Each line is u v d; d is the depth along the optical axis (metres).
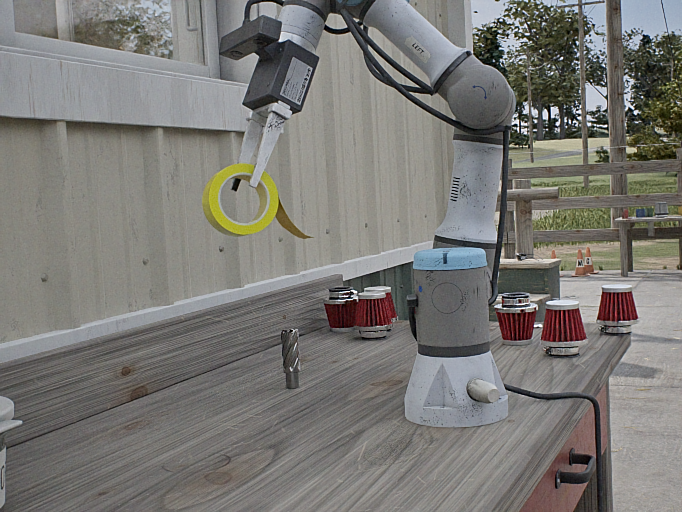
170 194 1.529
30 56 1.204
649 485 3.393
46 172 1.257
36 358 1.155
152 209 1.472
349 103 2.216
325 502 0.863
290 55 1.217
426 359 1.127
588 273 10.526
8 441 1.110
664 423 4.206
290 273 1.901
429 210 2.727
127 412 1.264
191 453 1.048
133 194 1.438
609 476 1.763
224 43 1.261
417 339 1.148
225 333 1.568
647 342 6.189
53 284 1.268
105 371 1.277
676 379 5.065
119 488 0.936
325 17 1.270
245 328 1.629
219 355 1.549
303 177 1.977
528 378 1.343
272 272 1.843
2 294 1.184
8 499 0.920
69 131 1.306
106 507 0.881
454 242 1.220
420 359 1.138
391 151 2.469
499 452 0.990
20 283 1.212
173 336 1.427
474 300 1.111
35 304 1.238
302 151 1.981
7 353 1.161
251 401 1.290
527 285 5.897
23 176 1.222
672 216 10.137
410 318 1.154
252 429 1.139
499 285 5.990
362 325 1.739
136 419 1.221
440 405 1.115
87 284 1.335
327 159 2.089
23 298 1.215
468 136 1.212
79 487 0.946
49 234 1.263
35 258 1.240
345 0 1.127
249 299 1.647
